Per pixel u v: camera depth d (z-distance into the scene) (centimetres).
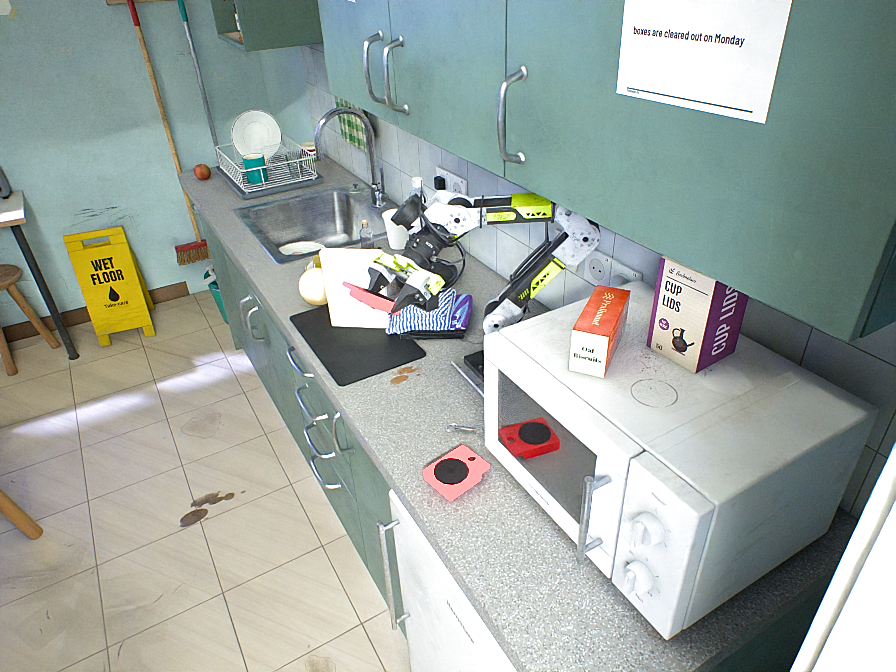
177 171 326.3
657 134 75.5
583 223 118.0
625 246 133.2
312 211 242.5
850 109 56.3
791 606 96.0
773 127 62.9
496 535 105.1
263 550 215.1
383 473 121.6
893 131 54.0
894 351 91.9
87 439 265.8
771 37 60.3
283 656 183.9
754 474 78.5
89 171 314.6
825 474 88.9
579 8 80.3
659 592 85.2
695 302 91.1
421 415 131.3
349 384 141.0
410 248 123.4
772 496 82.5
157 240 345.7
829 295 63.2
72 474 249.0
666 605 84.8
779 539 91.7
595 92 82.3
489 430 116.8
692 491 76.7
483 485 114.4
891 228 56.4
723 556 83.4
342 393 138.4
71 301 337.9
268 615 194.9
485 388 112.7
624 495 86.3
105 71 299.4
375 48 133.9
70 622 195.9
